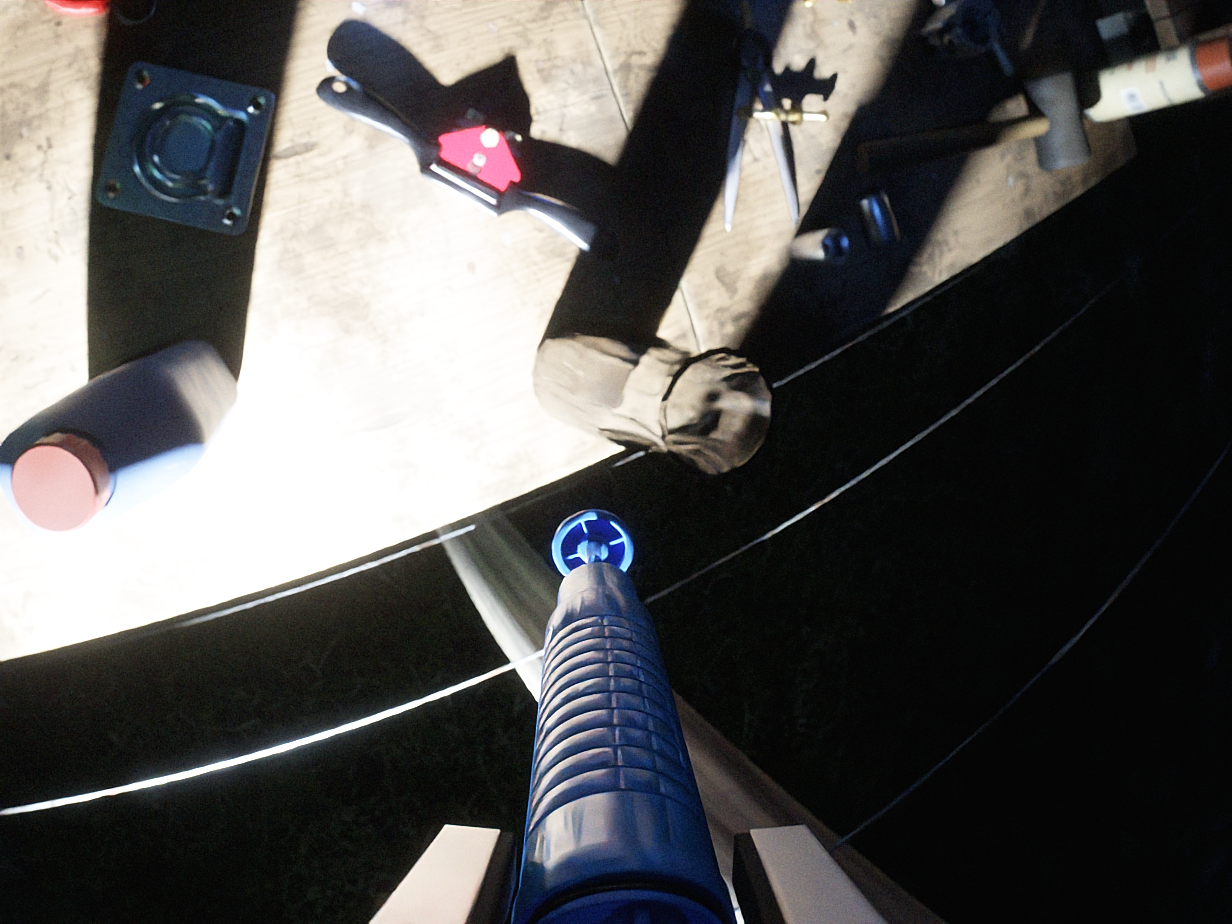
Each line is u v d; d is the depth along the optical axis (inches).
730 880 9.49
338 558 18.73
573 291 21.91
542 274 21.72
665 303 22.71
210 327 18.78
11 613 15.59
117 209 18.46
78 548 16.61
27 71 18.14
